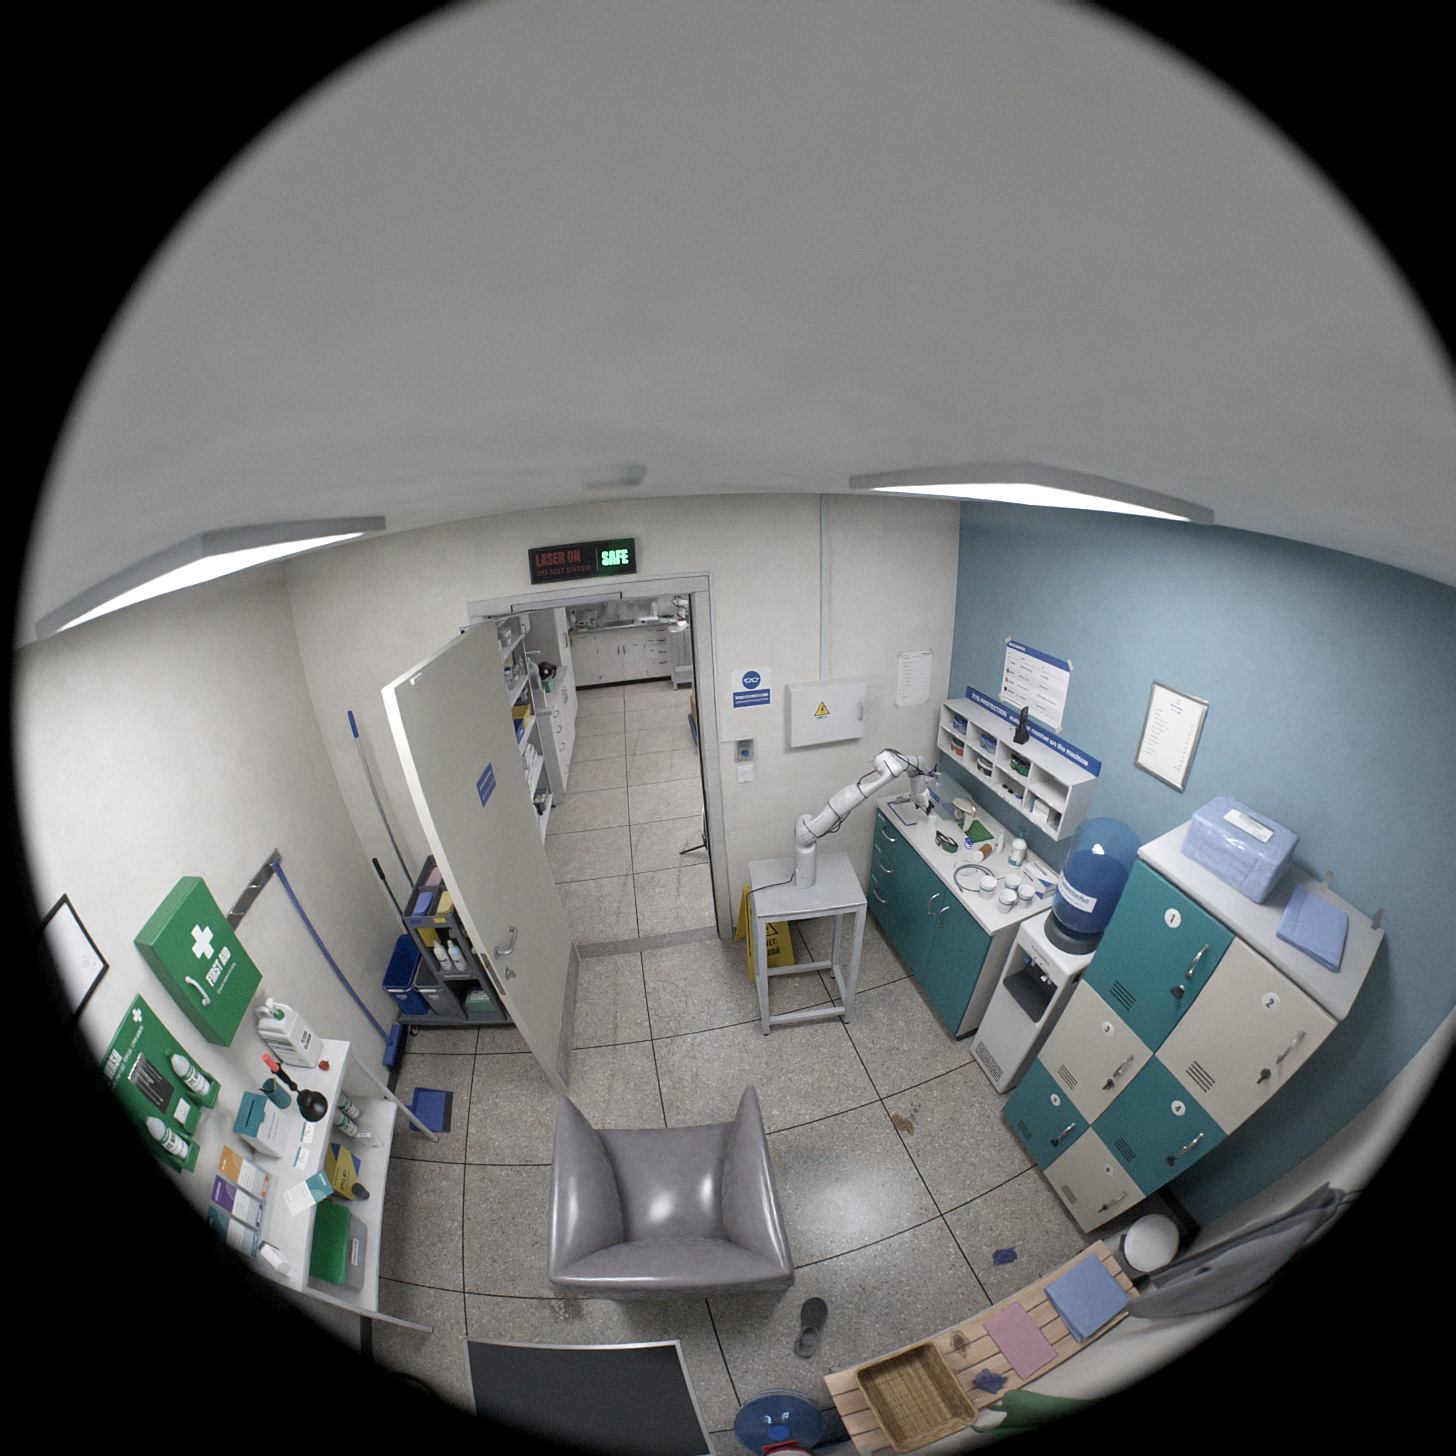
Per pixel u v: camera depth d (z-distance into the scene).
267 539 0.466
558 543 1.975
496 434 0.351
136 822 0.639
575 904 3.193
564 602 2.036
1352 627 0.718
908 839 2.453
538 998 1.868
